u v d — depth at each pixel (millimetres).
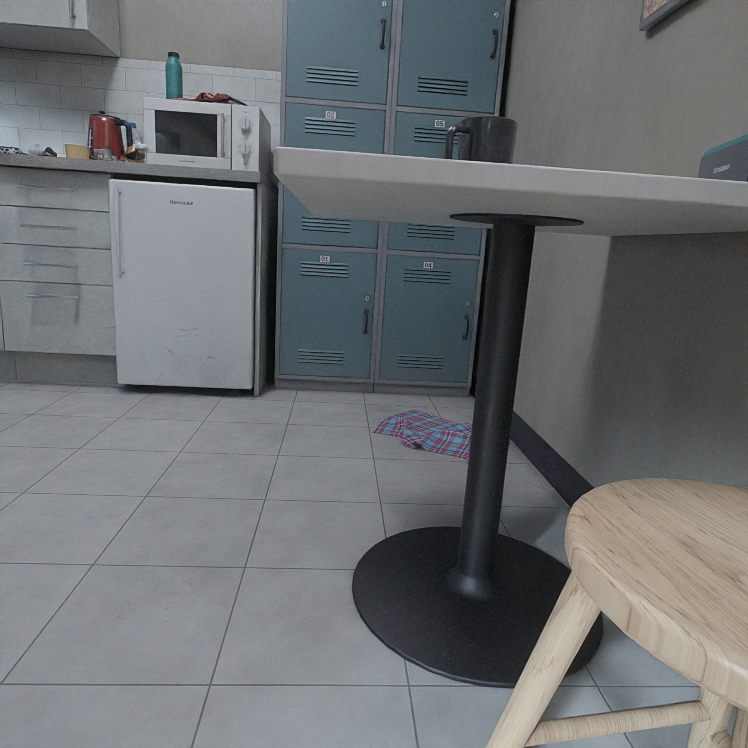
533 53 1932
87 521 1231
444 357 2440
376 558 1138
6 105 2504
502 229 890
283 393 2369
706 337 961
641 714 565
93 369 2290
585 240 1453
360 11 2110
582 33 1532
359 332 2390
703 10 1010
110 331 2196
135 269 2109
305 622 948
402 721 761
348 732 739
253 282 2160
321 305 2354
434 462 1701
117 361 2185
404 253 2326
